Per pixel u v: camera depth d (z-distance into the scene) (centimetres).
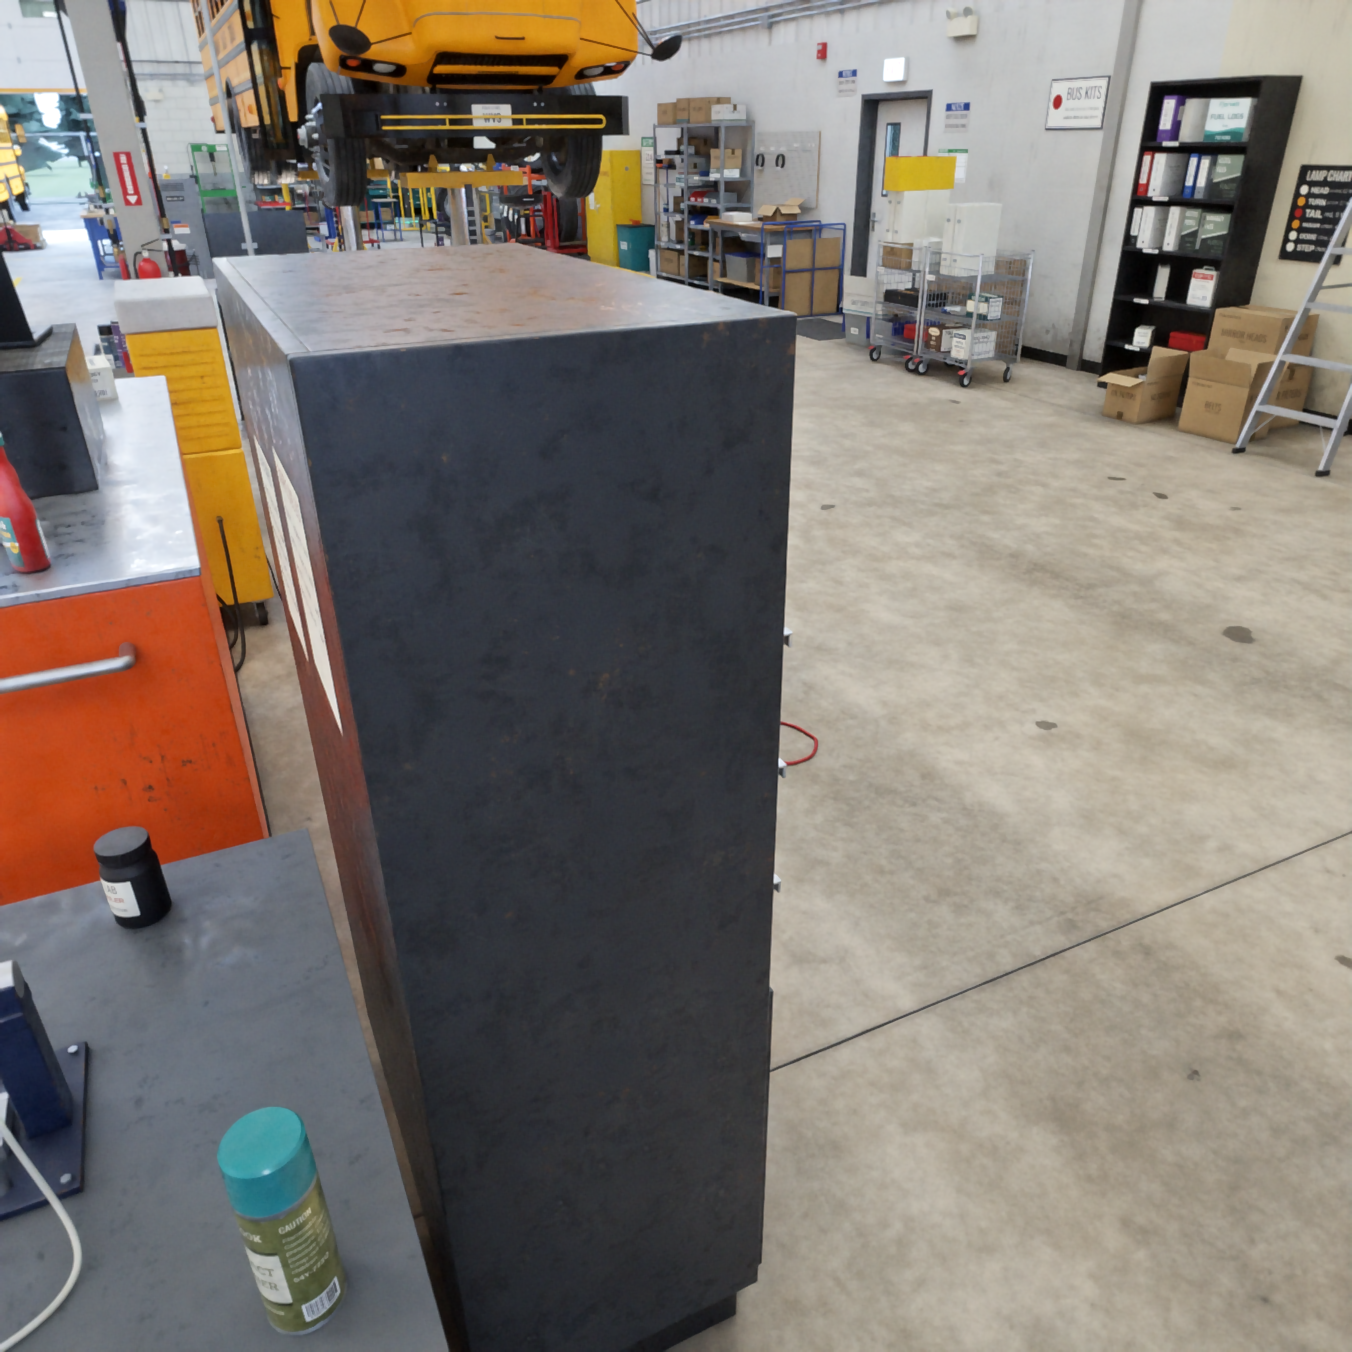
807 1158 205.6
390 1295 89.7
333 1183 99.4
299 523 107.2
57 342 228.0
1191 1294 180.8
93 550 183.6
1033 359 928.2
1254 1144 207.4
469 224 884.4
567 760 111.2
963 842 296.8
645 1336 165.2
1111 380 715.4
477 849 110.9
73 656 174.2
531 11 712.7
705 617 111.3
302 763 338.0
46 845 185.5
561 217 1678.6
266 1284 83.8
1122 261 781.6
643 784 117.2
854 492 588.4
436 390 88.8
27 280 1546.0
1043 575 475.2
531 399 92.8
